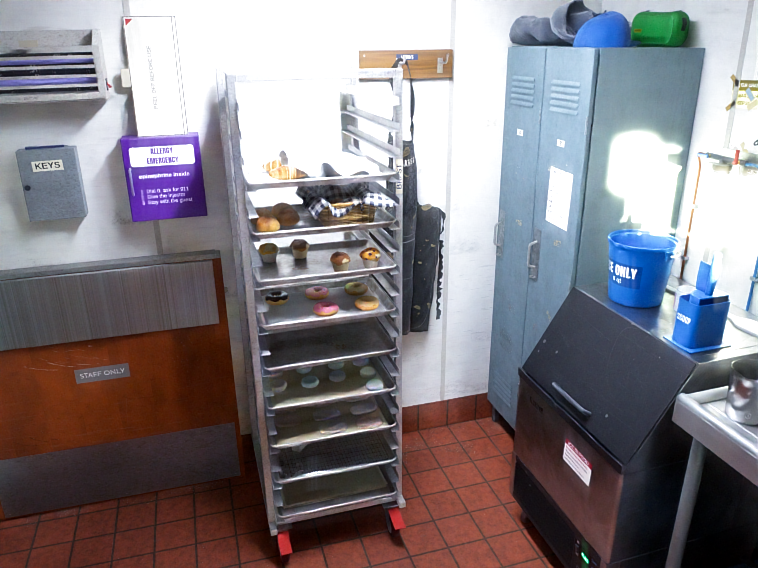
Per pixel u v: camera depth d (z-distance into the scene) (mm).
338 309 2124
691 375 1736
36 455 2496
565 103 2227
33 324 2293
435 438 3096
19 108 2162
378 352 2152
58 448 2514
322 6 2337
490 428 3171
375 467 2547
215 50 2283
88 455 2562
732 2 2025
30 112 2177
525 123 2513
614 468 1817
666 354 1822
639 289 2053
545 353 2258
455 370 3106
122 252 2438
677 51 2124
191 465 2719
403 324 2800
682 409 1655
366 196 1962
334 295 2281
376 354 2164
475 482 2784
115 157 2311
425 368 3049
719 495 1968
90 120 2242
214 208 2483
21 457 2480
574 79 2162
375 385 2244
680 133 2245
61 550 2415
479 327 3057
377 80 2494
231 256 2572
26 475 2513
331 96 2464
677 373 1766
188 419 2639
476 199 2808
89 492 2622
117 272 2317
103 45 2171
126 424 2565
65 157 2198
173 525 2545
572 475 2058
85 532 2506
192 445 2687
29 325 2289
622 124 2162
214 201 2474
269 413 2123
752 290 2075
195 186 2329
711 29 2121
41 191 2213
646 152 2231
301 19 2332
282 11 2303
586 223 2262
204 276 2419
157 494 2721
